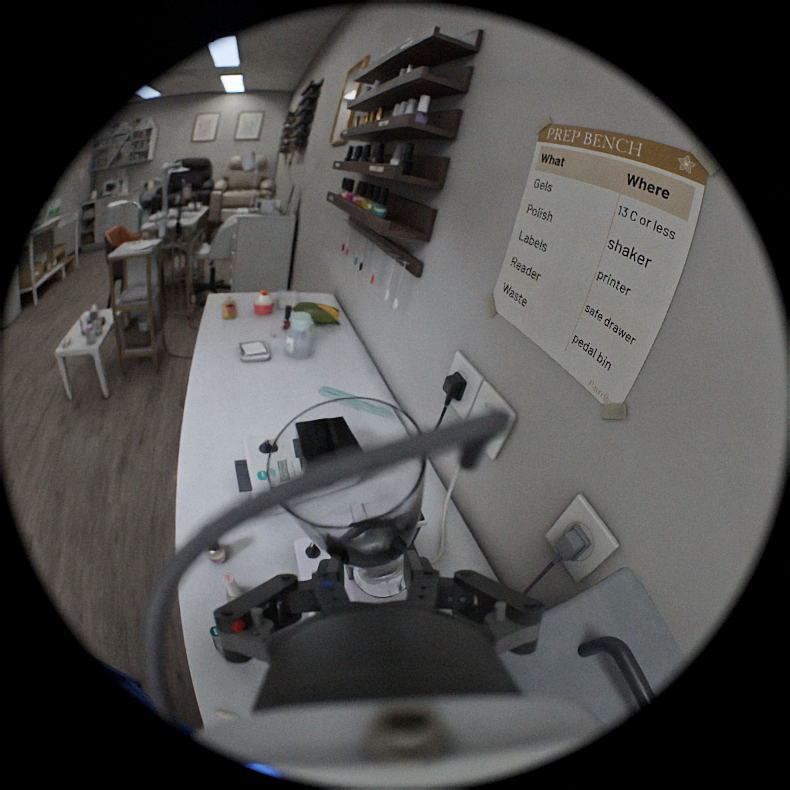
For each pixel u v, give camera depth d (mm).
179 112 3546
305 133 2051
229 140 4303
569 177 338
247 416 688
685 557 231
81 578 825
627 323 307
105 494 1181
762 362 167
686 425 249
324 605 119
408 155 608
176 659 767
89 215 3559
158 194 3626
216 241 2500
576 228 348
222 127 4091
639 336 295
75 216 2731
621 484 320
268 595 136
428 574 168
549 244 393
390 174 577
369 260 975
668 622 228
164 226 2023
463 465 77
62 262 2824
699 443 234
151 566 1022
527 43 308
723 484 204
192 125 3828
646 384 292
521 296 454
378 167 627
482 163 488
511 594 136
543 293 416
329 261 1397
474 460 74
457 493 623
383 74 684
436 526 571
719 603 176
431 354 689
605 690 140
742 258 168
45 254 2502
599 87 244
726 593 172
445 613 126
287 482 52
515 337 474
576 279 363
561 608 201
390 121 563
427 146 637
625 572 229
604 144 275
